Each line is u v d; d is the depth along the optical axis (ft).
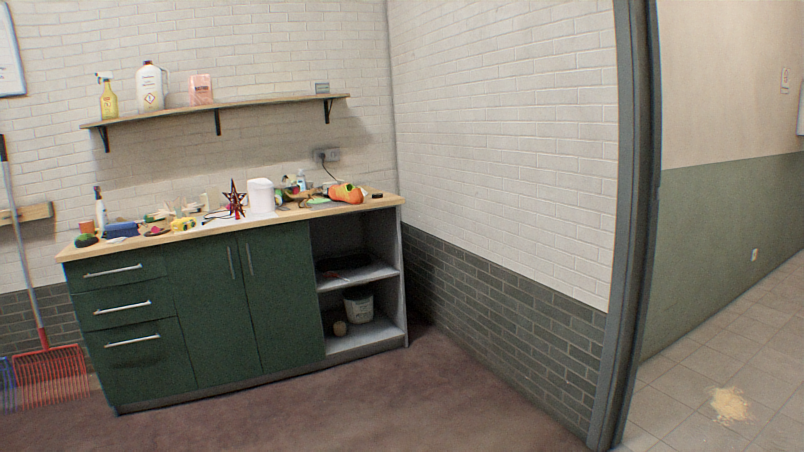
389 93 8.901
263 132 7.952
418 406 6.412
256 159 8.006
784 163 8.800
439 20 6.759
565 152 4.882
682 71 5.763
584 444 5.188
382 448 5.530
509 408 6.171
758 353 6.359
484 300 7.069
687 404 5.535
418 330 8.851
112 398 5.825
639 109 3.794
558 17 4.486
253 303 6.637
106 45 6.253
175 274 5.994
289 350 7.076
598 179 4.497
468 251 7.279
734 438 4.618
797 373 5.601
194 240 6.031
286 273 6.783
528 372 6.238
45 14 5.644
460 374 7.188
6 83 5.585
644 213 4.137
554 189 5.169
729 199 7.314
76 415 5.887
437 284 8.549
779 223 9.342
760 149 7.798
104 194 6.829
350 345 7.768
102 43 6.210
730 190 7.270
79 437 5.369
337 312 9.176
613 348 4.583
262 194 6.732
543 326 5.776
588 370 5.057
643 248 4.256
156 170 7.199
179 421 6.024
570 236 5.051
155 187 7.253
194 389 6.451
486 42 5.792
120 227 5.798
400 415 6.222
